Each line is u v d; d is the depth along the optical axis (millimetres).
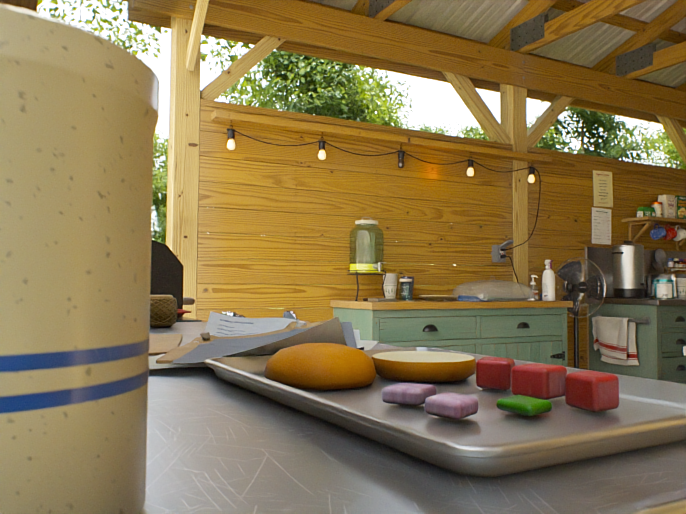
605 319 4607
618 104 5053
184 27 3475
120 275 221
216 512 246
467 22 4730
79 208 205
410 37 4131
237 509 250
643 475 299
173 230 3406
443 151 4272
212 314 1040
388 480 289
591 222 4915
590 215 4913
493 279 4435
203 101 3510
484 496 268
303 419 418
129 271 227
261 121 3569
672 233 5038
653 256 5215
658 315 4345
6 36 189
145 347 242
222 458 323
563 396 506
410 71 4339
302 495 267
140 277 236
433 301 3733
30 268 193
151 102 241
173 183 3416
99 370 211
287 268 3709
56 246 199
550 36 4342
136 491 233
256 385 500
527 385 480
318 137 3835
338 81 14030
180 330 1220
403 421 408
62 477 199
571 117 19200
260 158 3655
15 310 190
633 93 5142
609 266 4964
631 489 278
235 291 3556
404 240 4098
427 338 3583
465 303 3682
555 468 310
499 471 291
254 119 3549
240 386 540
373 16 4073
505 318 3858
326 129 3759
